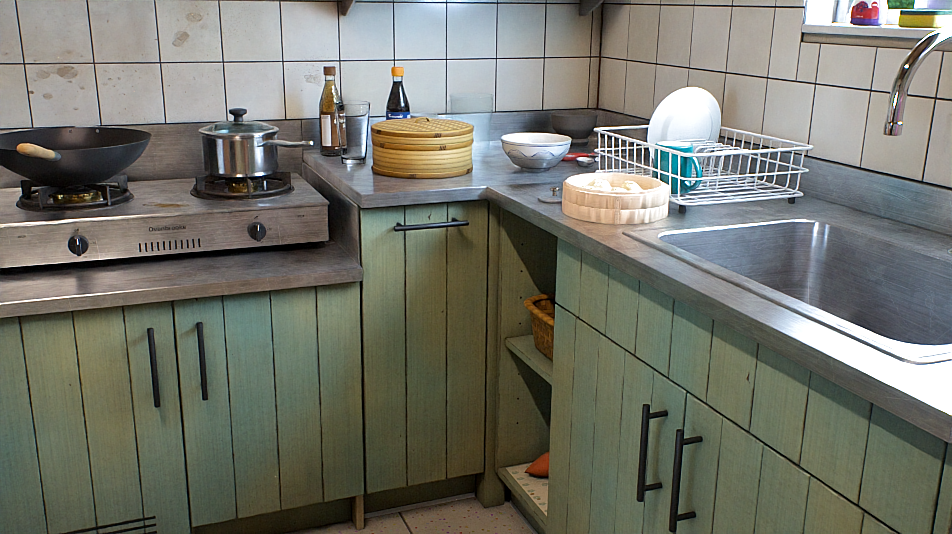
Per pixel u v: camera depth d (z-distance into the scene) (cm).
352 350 203.1
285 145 201.8
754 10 206.0
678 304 140.1
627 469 159.7
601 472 168.9
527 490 213.6
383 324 204.1
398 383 209.5
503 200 193.7
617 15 259.8
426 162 207.4
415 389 211.5
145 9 223.0
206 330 189.8
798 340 112.7
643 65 249.7
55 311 175.9
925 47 134.1
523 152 213.3
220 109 235.6
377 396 208.4
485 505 227.8
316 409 203.7
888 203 174.7
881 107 175.1
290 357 198.2
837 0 194.1
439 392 214.1
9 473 183.2
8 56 215.3
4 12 212.7
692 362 138.1
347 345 202.3
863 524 108.7
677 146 181.7
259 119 239.8
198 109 233.6
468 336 212.9
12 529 186.5
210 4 228.0
